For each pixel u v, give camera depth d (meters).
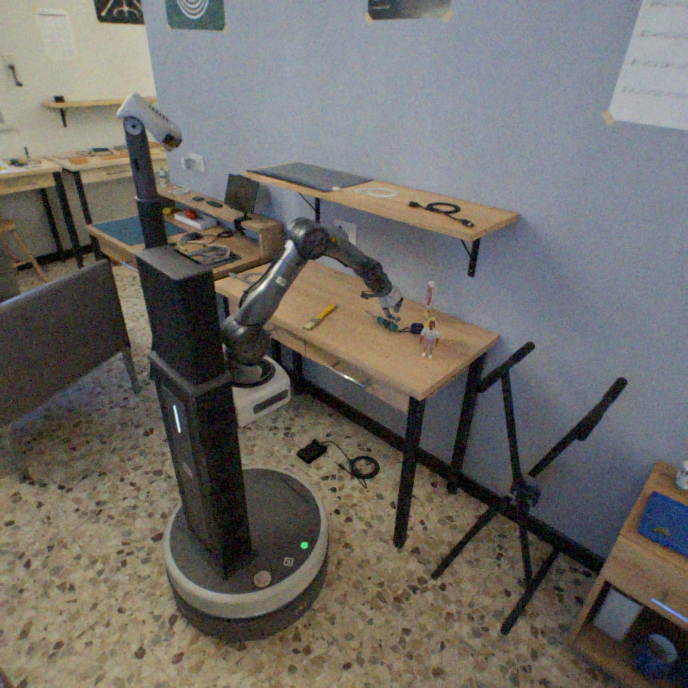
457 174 1.498
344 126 1.728
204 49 2.088
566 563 1.723
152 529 1.802
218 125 2.218
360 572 1.675
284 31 1.753
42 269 3.780
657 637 1.357
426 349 1.518
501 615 1.559
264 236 2.097
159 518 1.844
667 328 1.256
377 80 1.567
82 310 2.035
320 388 2.437
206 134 2.306
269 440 2.219
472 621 1.541
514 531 1.832
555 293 1.426
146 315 3.192
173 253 1.040
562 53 1.188
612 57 1.123
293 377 2.458
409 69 1.477
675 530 1.177
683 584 1.086
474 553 1.748
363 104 1.638
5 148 3.405
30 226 3.698
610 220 1.253
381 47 1.514
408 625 1.526
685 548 1.135
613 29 1.102
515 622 1.541
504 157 1.380
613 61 1.124
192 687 1.366
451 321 1.677
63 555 1.704
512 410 1.389
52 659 1.419
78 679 1.376
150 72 3.909
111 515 1.851
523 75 1.266
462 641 1.488
